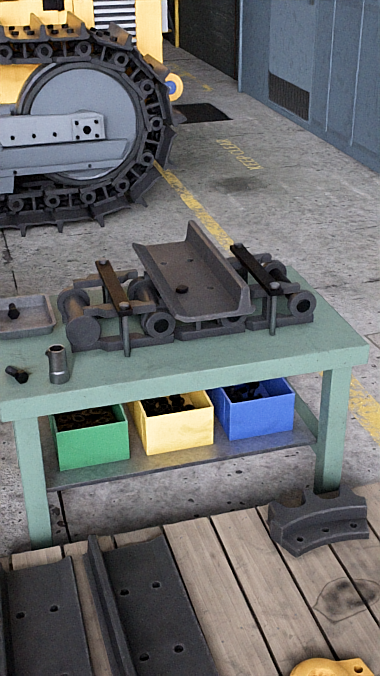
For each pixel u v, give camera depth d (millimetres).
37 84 4178
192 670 1719
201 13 8940
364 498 2129
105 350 2127
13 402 1929
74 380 2002
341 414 2271
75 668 1725
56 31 4076
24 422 1999
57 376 1972
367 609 1881
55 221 4394
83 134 4271
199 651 1753
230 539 2092
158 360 2084
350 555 2035
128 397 2013
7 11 4365
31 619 1846
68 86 4258
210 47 8797
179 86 4943
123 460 2292
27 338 2198
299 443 2358
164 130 4482
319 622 1849
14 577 1962
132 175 4708
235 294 2037
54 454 2321
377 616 1861
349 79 5465
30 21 4320
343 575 1976
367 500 2221
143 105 4363
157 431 2281
